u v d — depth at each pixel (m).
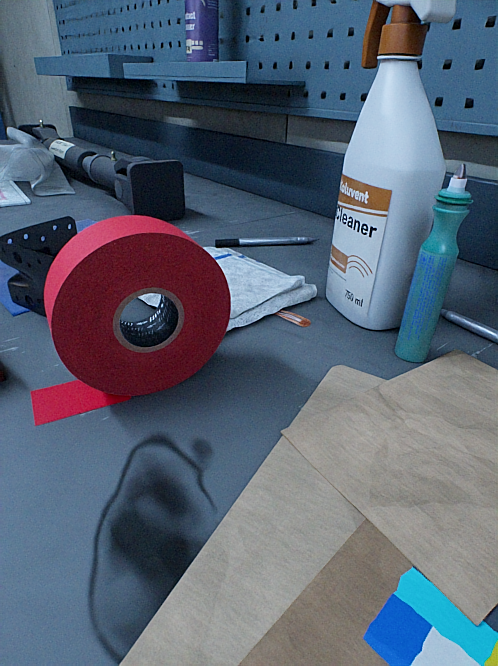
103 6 1.064
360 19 0.553
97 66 0.949
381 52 0.319
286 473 0.236
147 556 0.194
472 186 0.514
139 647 0.161
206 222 0.660
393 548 0.199
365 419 0.275
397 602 0.178
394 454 0.249
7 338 0.350
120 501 0.219
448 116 0.504
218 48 0.722
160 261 0.252
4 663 0.157
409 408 0.286
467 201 0.276
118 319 0.256
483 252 0.528
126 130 1.187
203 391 0.299
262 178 0.805
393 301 0.366
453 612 0.175
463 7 0.459
